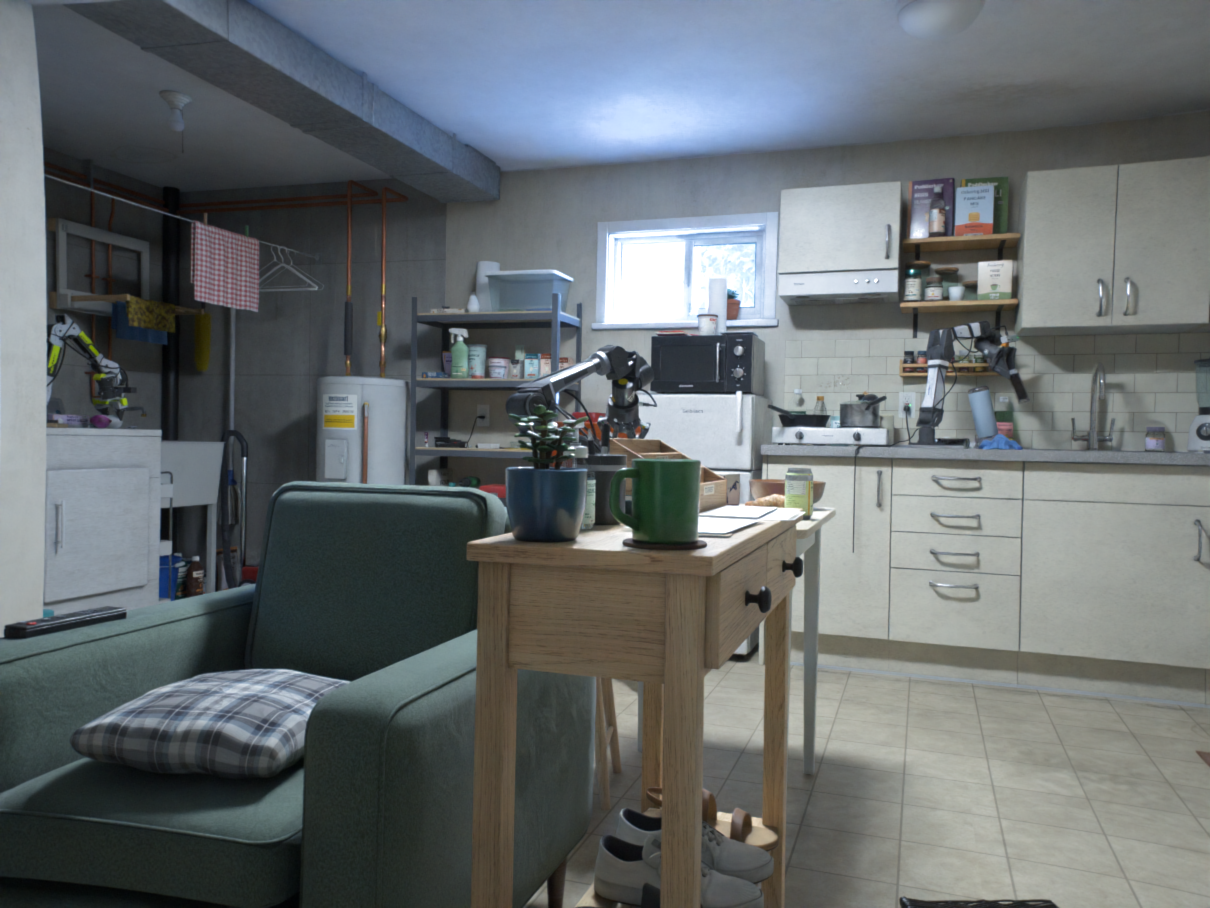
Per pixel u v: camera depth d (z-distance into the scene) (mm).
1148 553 3392
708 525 1294
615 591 1056
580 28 3127
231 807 1244
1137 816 2385
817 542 2567
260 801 1256
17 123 2648
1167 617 3377
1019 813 2368
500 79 3583
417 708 1196
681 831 1026
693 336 4006
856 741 2890
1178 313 3588
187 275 5402
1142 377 3907
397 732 1152
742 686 3492
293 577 1765
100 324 4959
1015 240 3910
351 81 3480
